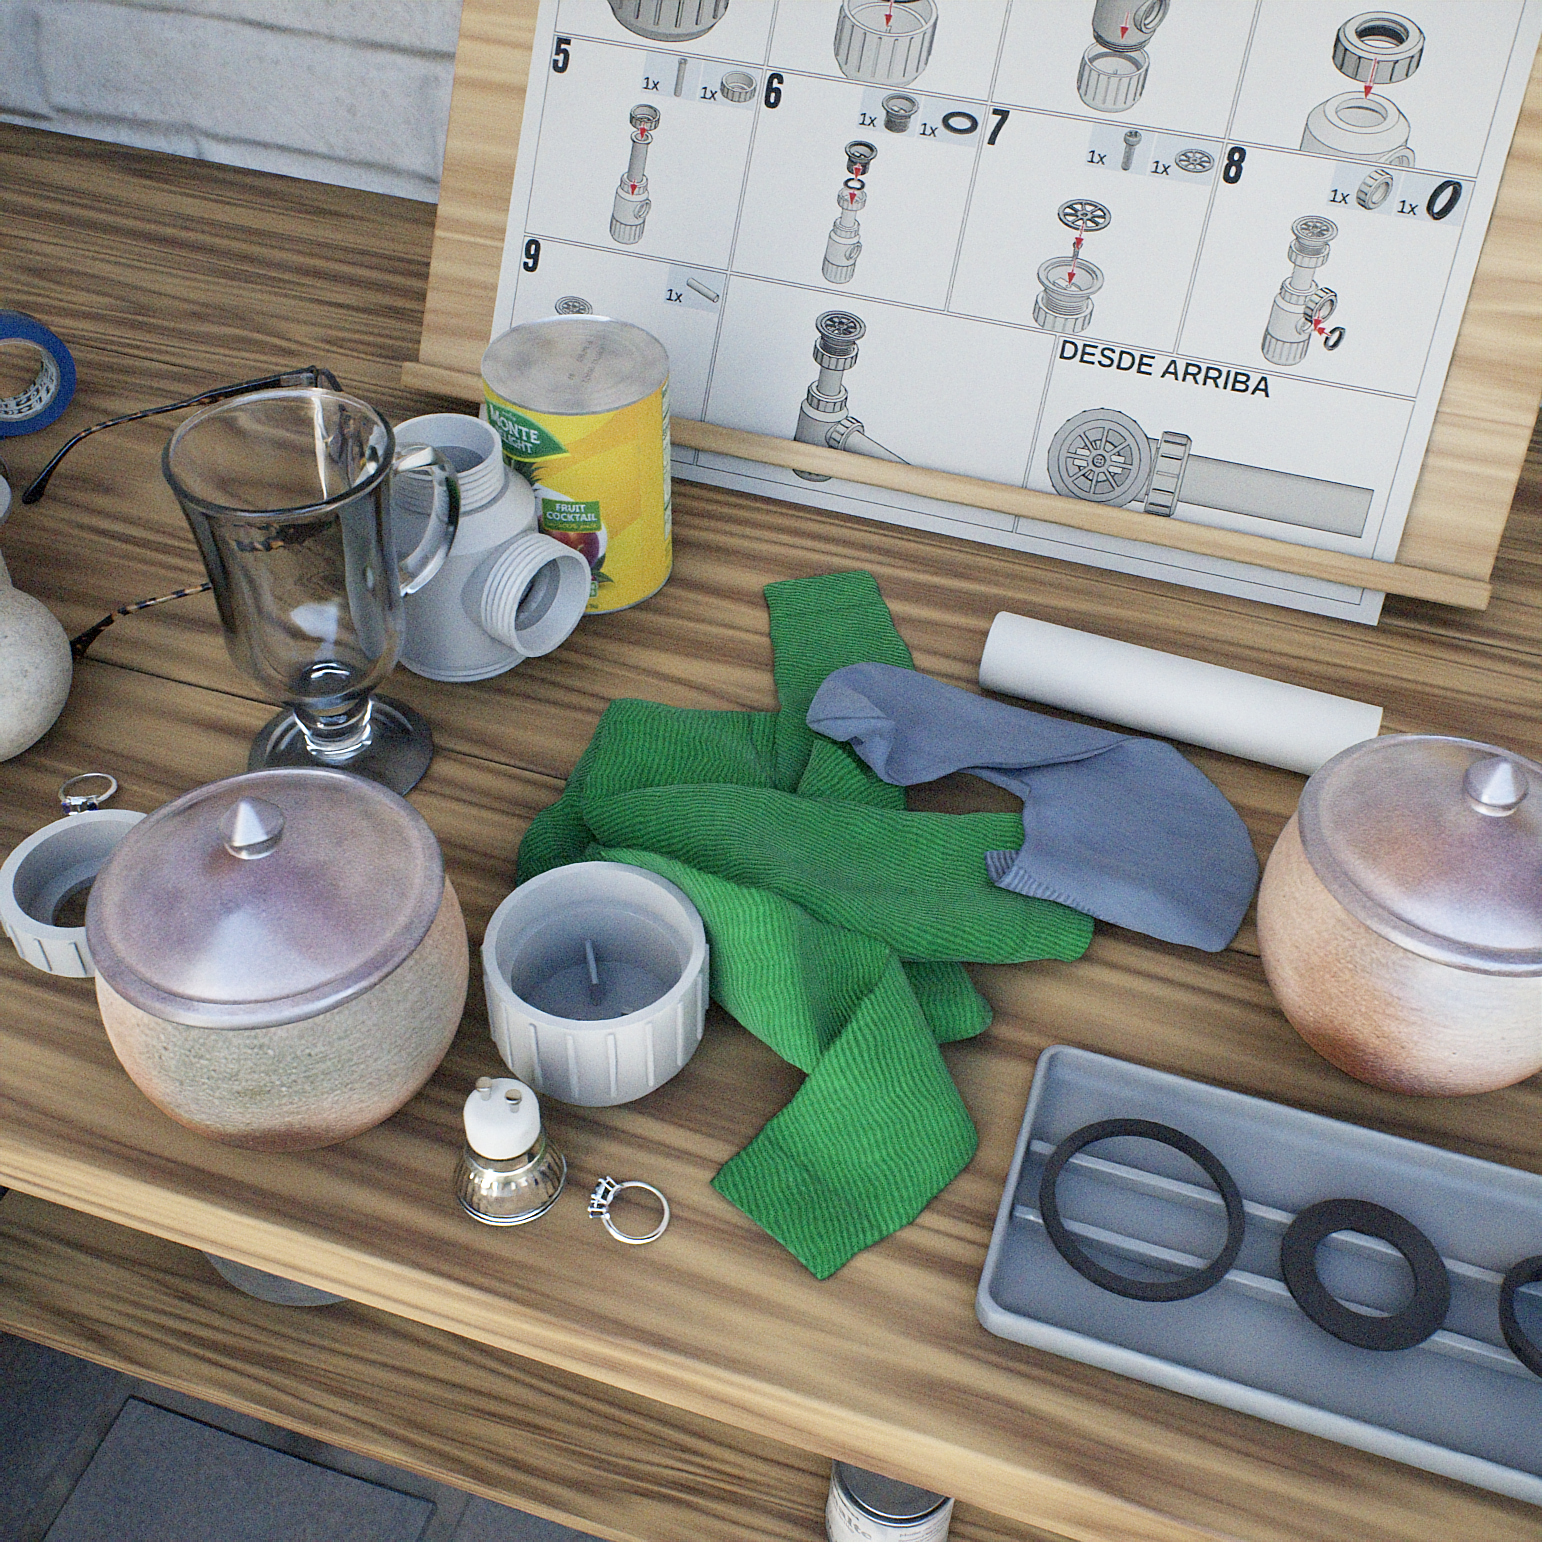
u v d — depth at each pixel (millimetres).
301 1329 1241
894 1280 515
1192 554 763
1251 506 753
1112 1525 478
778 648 723
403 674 707
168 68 1009
